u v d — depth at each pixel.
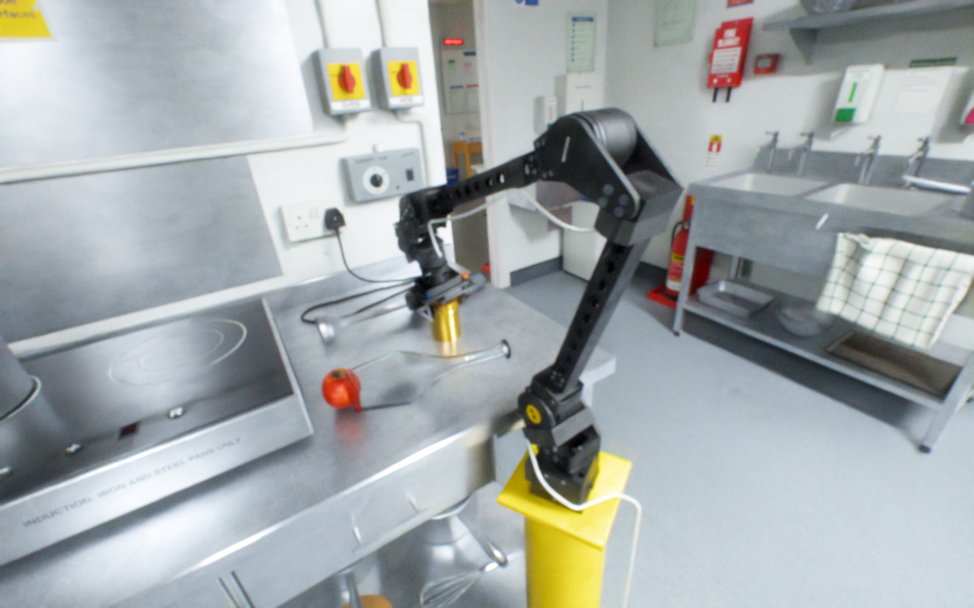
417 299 0.863
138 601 0.477
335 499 0.575
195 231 0.957
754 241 1.941
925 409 1.841
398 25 1.027
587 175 0.418
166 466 0.560
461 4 5.313
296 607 1.105
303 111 0.985
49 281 0.855
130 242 0.901
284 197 1.030
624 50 2.839
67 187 0.819
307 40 0.941
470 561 1.182
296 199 1.046
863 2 1.809
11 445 0.563
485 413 0.702
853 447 1.686
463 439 0.670
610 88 3.022
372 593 1.123
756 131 2.307
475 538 1.121
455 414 0.704
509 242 3.126
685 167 2.717
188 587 0.504
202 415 0.591
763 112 2.251
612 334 2.552
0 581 0.500
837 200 1.971
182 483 0.579
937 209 1.532
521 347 0.872
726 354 2.295
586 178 0.420
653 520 1.466
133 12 0.782
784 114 2.173
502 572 1.149
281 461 0.638
